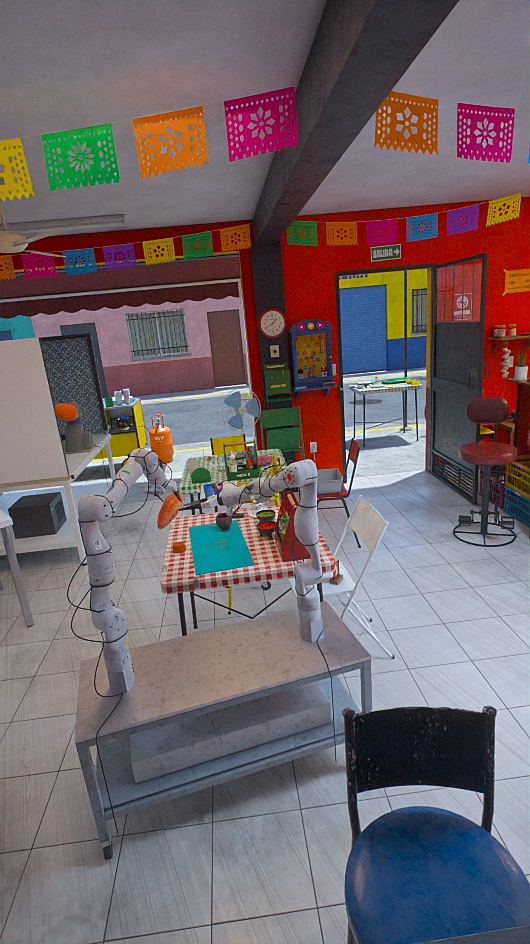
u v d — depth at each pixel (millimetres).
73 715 2529
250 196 3796
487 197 4684
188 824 1924
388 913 944
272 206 3183
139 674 1934
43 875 1790
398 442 6975
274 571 2263
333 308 4984
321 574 1960
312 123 1845
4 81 1780
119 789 1842
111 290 5884
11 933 1624
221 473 3761
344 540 4170
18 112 2032
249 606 3342
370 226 4311
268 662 1934
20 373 3649
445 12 1177
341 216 4745
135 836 1898
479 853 1031
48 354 5142
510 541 3854
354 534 3986
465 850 1039
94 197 3416
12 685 2791
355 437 7462
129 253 4310
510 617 2977
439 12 1175
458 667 2612
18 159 1859
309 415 5282
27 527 4207
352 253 4849
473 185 4127
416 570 3597
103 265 5103
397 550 3916
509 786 1956
